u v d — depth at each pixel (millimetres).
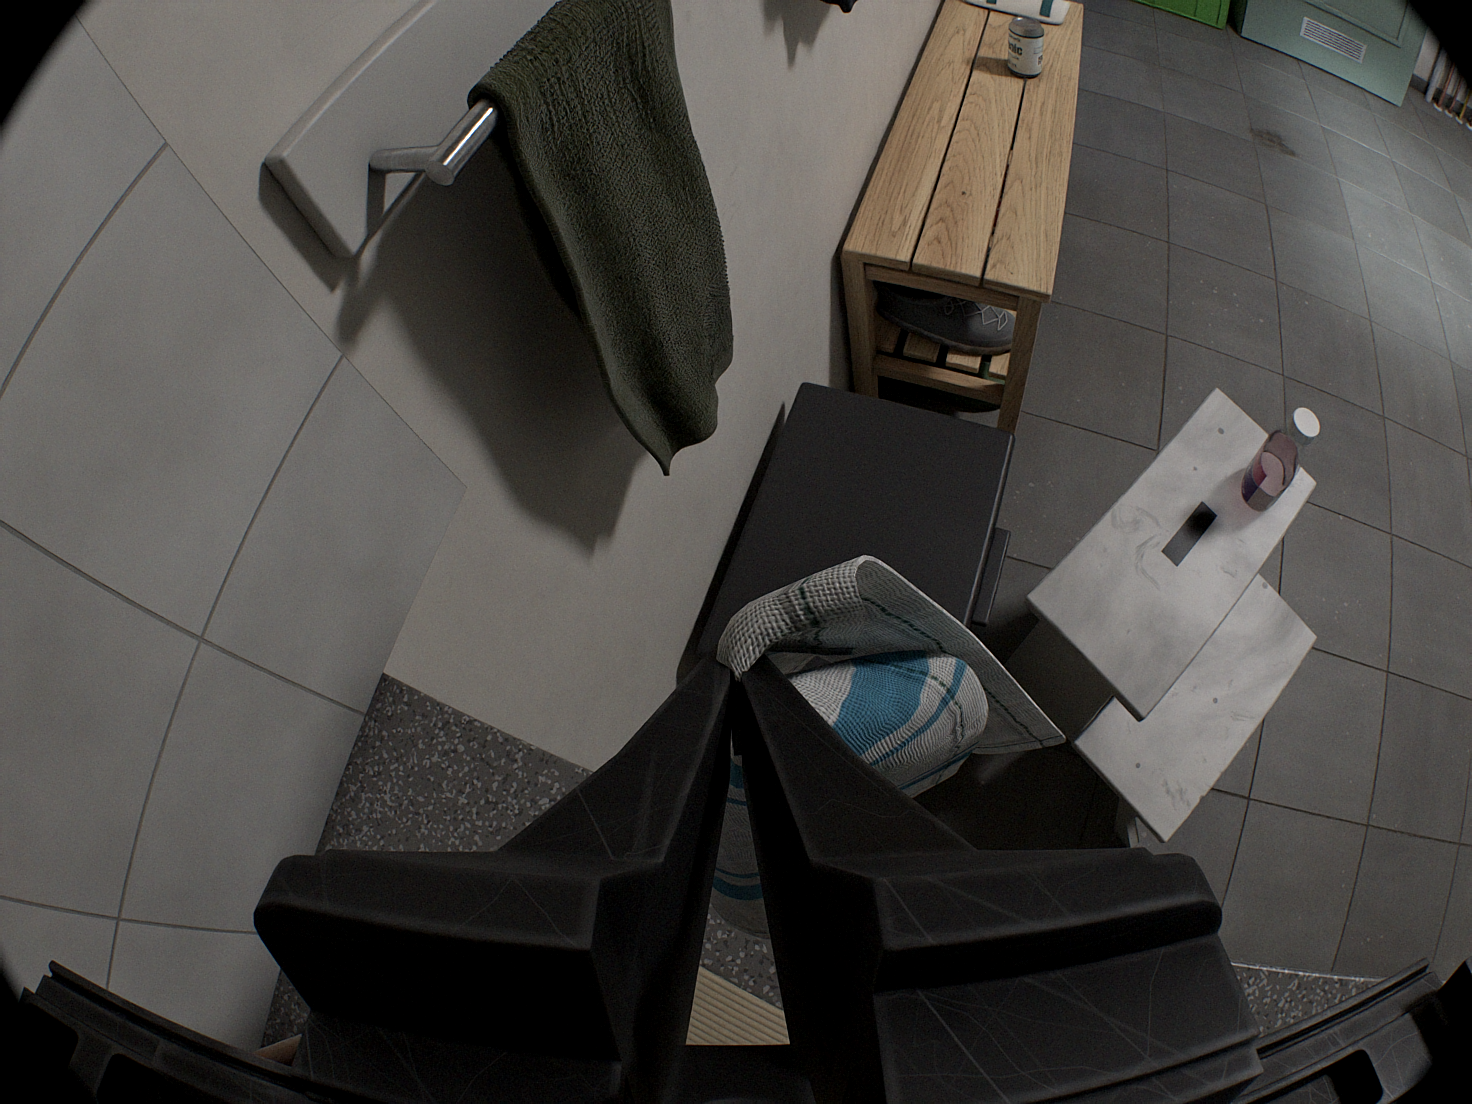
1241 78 1778
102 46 148
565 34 300
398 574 414
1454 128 1611
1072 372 1447
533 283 470
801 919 76
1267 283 1457
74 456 200
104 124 163
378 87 276
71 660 212
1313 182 1565
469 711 528
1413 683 1057
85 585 216
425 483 418
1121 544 789
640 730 95
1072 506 1339
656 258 442
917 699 146
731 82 632
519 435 506
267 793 337
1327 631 1145
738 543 935
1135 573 773
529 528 549
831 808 78
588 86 327
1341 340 1365
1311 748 1074
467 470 463
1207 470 801
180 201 213
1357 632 1128
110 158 173
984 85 1179
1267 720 1115
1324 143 1624
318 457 333
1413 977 53
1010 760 1190
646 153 405
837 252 1105
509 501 516
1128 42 1896
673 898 76
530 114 299
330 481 345
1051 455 1385
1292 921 962
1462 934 819
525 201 347
